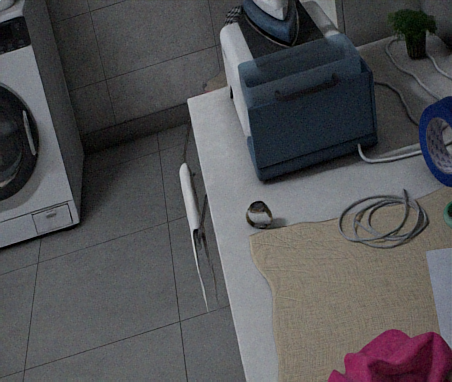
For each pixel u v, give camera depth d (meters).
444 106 1.164
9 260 3.194
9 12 2.873
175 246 2.996
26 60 2.948
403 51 1.659
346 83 1.294
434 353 0.896
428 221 1.154
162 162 3.578
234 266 1.178
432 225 1.144
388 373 0.905
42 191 3.174
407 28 1.604
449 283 1.032
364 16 1.754
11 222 3.209
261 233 1.230
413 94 1.491
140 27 3.632
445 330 0.963
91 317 2.753
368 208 1.219
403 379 0.900
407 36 1.579
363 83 1.299
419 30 1.557
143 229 3.149
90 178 3.617
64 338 2.691
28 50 2.934
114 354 2.562
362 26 1.763
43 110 3.038
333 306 1.051
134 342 2.588
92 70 3.676
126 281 2.883
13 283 3.047
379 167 1.308
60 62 3.594
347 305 1.046
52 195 3.189
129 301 2.779
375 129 1.338
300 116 1.304
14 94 2.983
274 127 1.305
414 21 1.565
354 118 1.323
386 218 1.184
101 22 3.592
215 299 2.675
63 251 3.154
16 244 3.286
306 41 1.429
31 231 3.240
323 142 1.331
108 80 3.708
